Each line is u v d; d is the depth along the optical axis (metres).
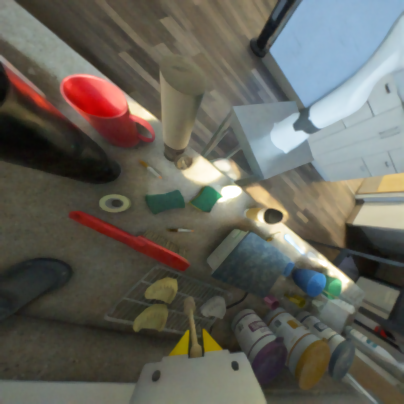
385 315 1.413
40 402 0.144
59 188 0.225
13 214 0.206
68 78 0.155
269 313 0.440
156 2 1.056
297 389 0.388
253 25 1.443
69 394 0.159
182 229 0.302
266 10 1.507
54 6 0.829
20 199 0.208
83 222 0.183
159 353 0.272
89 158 0.156
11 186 0.204
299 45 1.282
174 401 0.067
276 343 0.300
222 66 1.314
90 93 0.184
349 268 1.190
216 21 1.268
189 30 1.169
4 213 0.202
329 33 1.138
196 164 0.322
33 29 0.206
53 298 0.228
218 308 0.313
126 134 0.220
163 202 0.269
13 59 0.199
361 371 0.816
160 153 0.288
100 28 0.923
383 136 1.234
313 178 2.009
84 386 0.170
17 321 0.204
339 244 2.420
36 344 0.193
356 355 1.079
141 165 0.274
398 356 1.201
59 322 0.230
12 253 0.207
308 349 0.324
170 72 0.107
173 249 0.283
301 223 1.938
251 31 1.436
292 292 0.496
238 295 0.392
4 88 0.109
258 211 0.315
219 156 1.344
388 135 1.209
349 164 1.638
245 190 1.496
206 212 0.339
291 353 0.335
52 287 0.220
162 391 0.072
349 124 1.288
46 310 0.225
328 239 2.259
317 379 0.336
